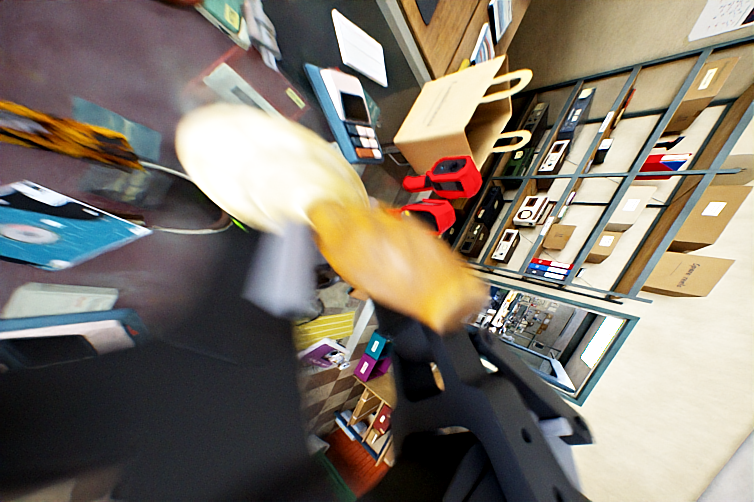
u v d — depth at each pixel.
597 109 1.546
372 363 1.962
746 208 1.170
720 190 0.983
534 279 1.686
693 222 1.016
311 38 0.414
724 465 1.069
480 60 0.474
